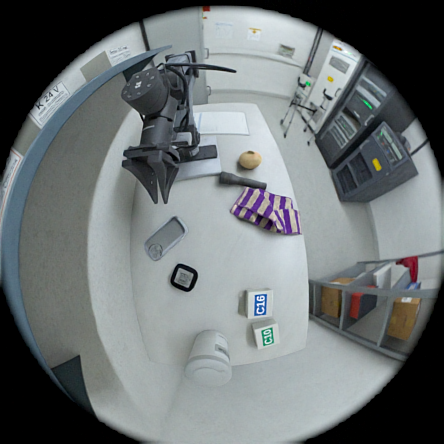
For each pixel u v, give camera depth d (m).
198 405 0.291
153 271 0.419
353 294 0.658
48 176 0.102
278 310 0.393
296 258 0.429
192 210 0.461
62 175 0.142
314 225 1.362
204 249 0.435
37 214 0.087
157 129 0.166
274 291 0.408
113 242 0.345
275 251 0.434
